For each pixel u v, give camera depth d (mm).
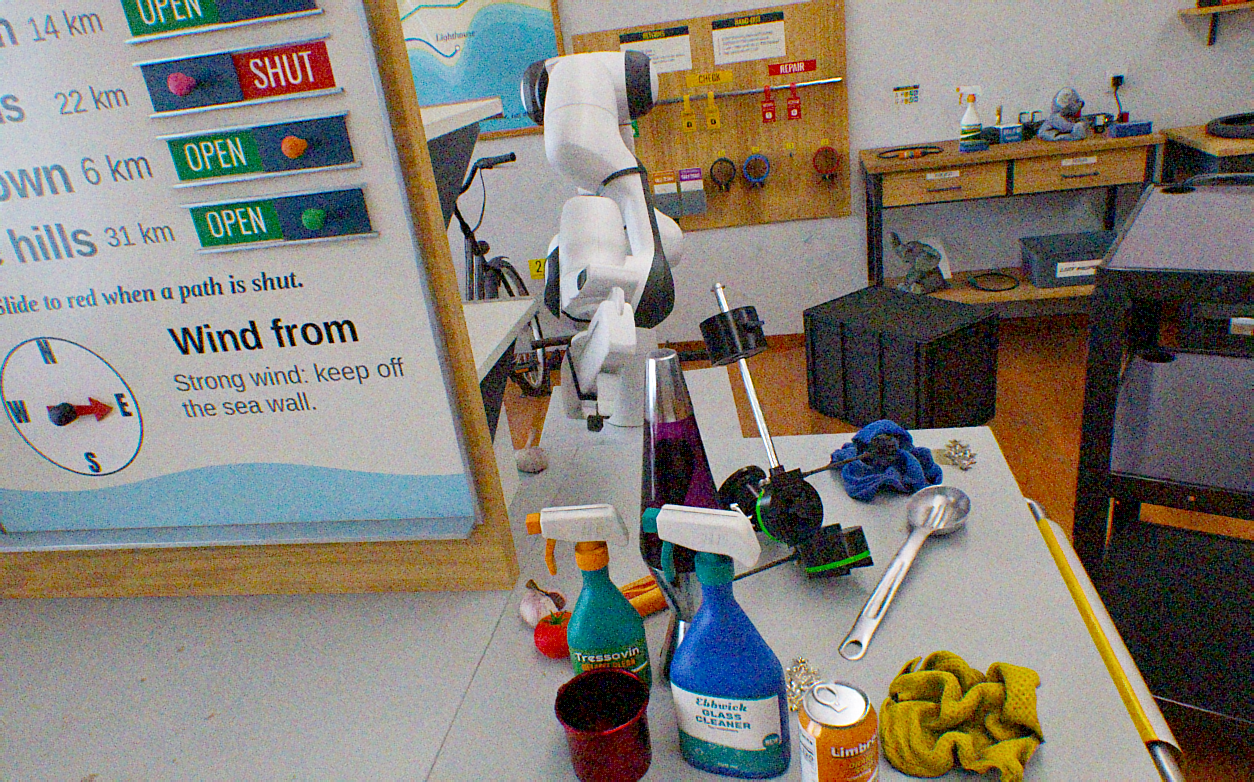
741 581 1098
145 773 927
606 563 878
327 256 976
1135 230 1652
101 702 1046
